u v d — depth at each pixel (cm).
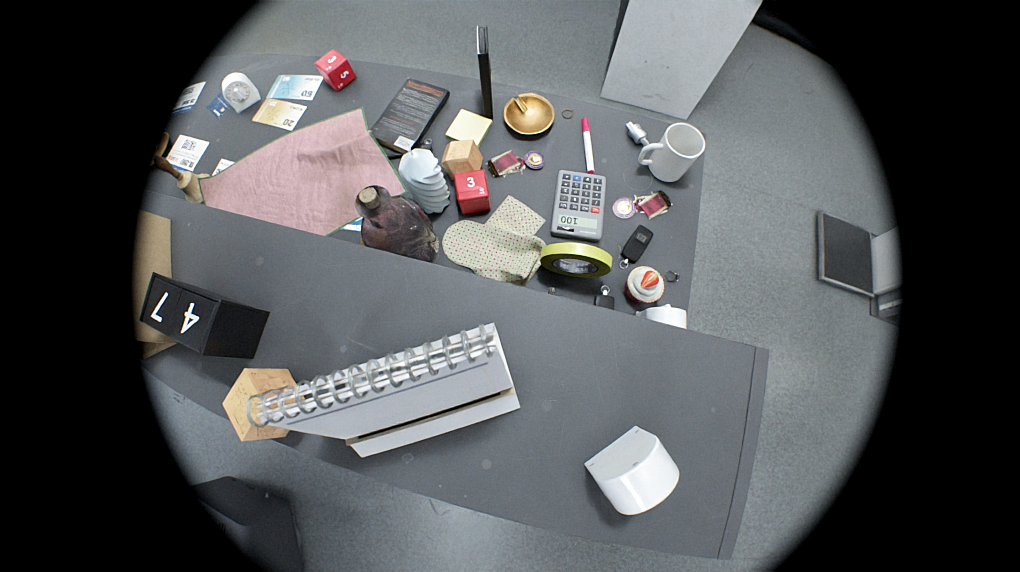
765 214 164.1
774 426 139.0
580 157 70.9
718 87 184.0
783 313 151.6
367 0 200.0
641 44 141.8
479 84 75.4
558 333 38.0
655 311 55.7
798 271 156.9
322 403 21.5
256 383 29.8
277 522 113.1
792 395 142.3
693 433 35.5
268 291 38.8
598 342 37.8
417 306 38.6
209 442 133.7
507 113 71.4
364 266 39.7
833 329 149.8
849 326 150.2
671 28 130.0
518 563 125.6
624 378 36.9
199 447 132.7
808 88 188.0
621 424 35.7
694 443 35.2
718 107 180.2
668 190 69.3
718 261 157.5
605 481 28.1
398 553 125.7
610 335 38.0
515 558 126.1
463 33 190.9
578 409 36.1
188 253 39.9
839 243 156.1
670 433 35.5
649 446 29.0
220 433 135.0
